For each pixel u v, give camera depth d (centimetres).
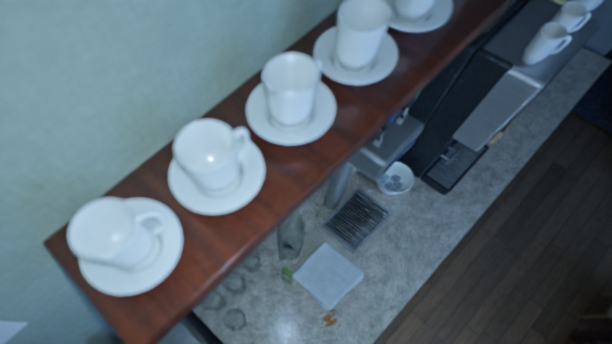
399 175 89.8
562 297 166.2
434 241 85.6
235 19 31.8
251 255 86.8
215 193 33.3
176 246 29.9
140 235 26.4
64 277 39.9
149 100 30.8
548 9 57.7
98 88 26.2
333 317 79.9
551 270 171.4
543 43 49.2
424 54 39.3
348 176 72.5
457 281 171.8
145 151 35.2
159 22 26.2
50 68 22.6
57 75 23.3
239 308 81.9
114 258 25.1
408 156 87.2
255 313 81.3
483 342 160.5
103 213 27.8
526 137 95.5
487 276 172.0
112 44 24.6
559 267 171.7
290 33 39.6
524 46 54.9
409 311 167.6
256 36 35.6
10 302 35.9
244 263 86.1
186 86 33.1
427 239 85.9
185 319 77.7
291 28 39.1
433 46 39.7
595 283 167.8
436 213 88.4
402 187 88.9
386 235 86.8
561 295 166.6
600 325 160.5
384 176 88.5
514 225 181.3
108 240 30.1
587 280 168.6
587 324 161.0
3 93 21.6
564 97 99.9
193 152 31.2
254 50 36.9
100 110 27.7
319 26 41.9
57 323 45.9
